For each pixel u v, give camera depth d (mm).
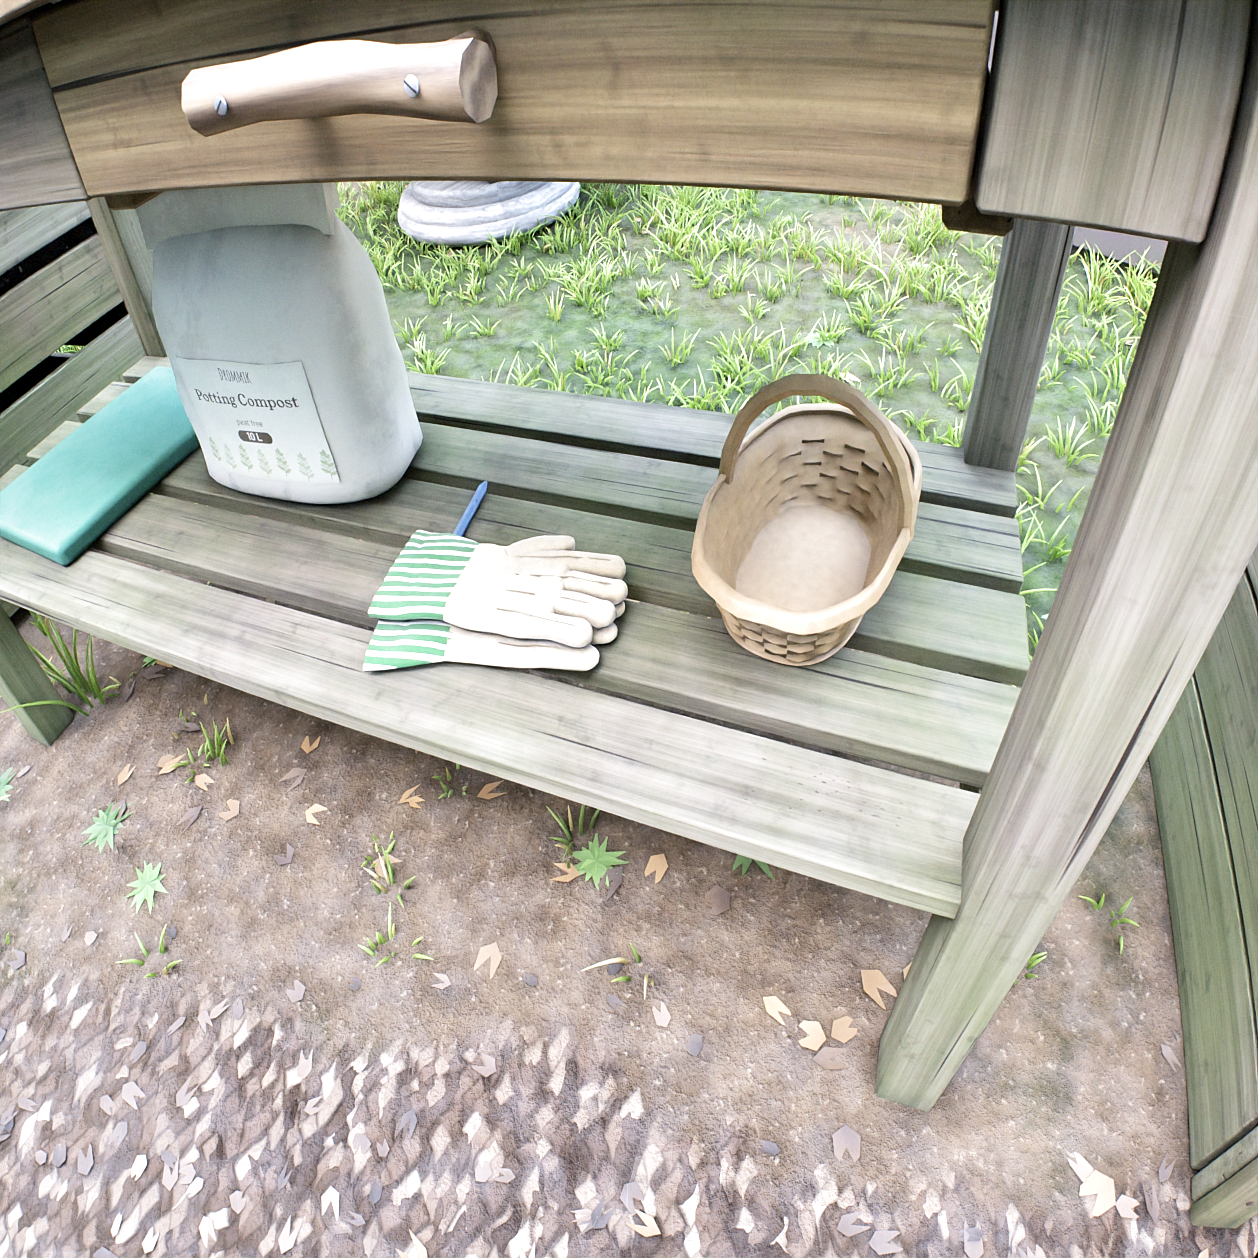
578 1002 818
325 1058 795
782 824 565
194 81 292
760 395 648
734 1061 764
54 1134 741
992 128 250
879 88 255
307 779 1048
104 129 386
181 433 992
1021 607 688
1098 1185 640
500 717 656
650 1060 772
